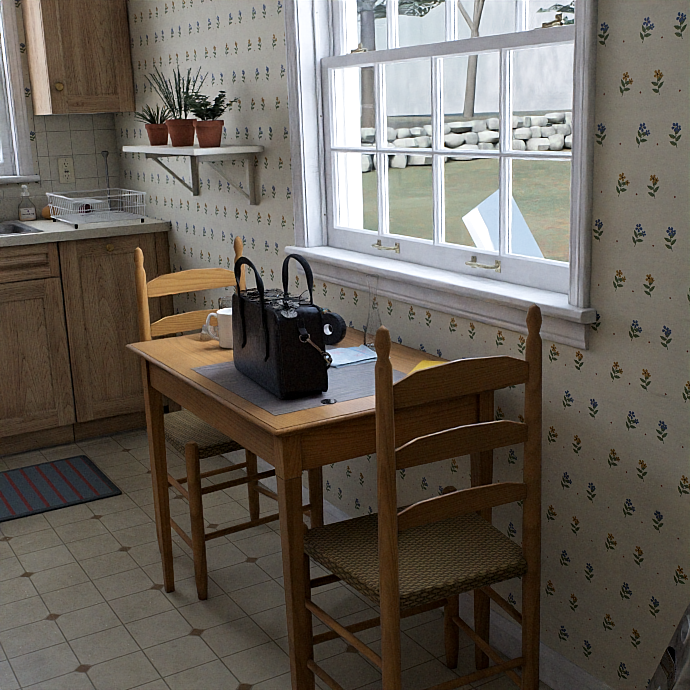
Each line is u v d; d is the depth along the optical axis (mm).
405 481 2728
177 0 3630
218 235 3629
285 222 3133
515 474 2291
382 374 1693
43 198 4373
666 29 1725
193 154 3069
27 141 4293
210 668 2403
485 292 2217
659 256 1816
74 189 4447
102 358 4046
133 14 4060
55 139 4362
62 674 2401
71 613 2696
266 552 3025
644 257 1847
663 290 1819
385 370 1691
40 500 3486
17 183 4321
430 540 2040
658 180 1791
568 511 2147
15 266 3800
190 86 3647
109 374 4075
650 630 1983
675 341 1813
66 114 4367
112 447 4043
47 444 4060
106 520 3310
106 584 2856
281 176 3109
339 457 2011
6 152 4336
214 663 2424
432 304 2464
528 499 1907
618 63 1832
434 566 1924
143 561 2995
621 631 2058
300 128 2938
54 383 3961
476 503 1855
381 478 1739
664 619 1945
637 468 1946
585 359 2028
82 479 3674
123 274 4025
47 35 3958
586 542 2111
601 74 1872
